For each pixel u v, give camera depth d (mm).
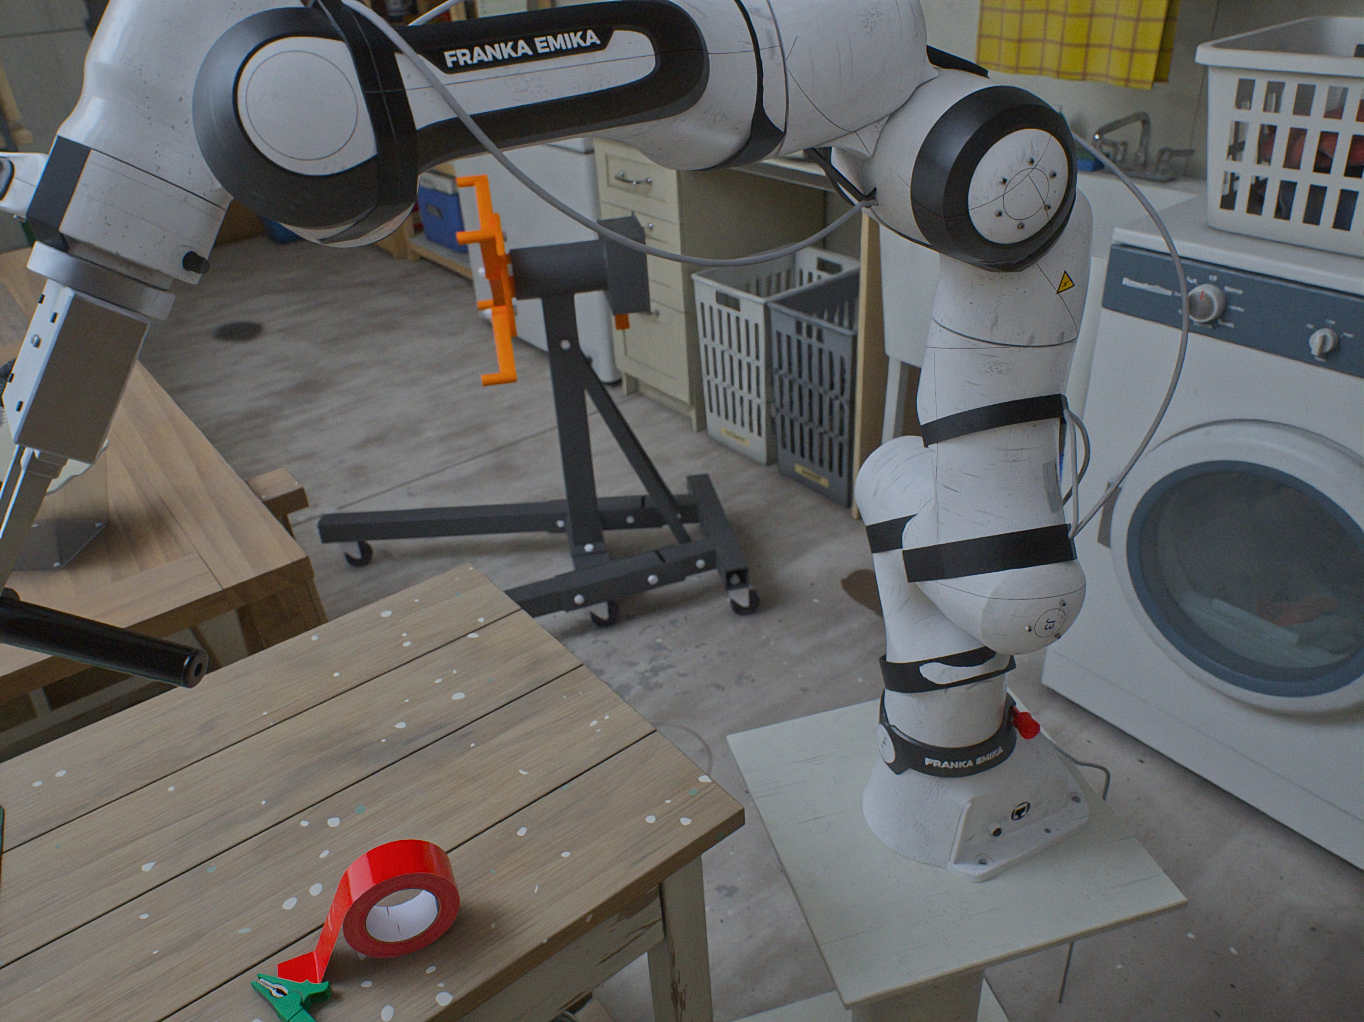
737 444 3070
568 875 812
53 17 4551
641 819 856
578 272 2064
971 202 610
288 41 466
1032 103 601
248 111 462
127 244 536
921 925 932
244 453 3264
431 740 952
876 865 991
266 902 807
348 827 868
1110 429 1749
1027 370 743
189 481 1559
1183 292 688
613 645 2321
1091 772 1916
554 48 510
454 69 493
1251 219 1507
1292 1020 1491
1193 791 1863
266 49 463
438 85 483
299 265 4977
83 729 994
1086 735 1998
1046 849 996
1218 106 1470
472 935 770
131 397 1850
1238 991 1533
